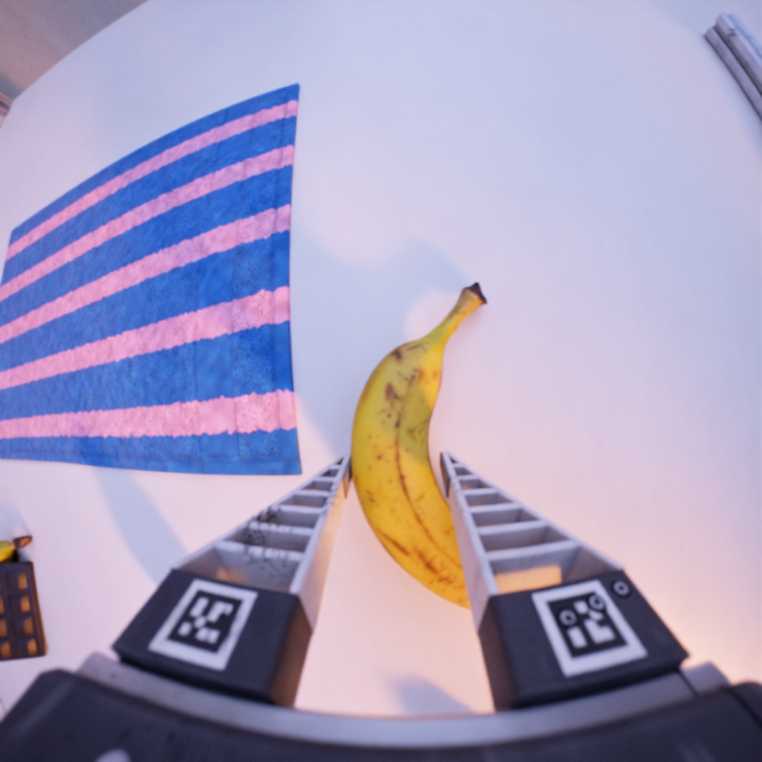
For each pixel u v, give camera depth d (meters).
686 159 0.137
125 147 0.198
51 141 0.227
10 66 0.295
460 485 0.108
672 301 0.134
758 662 0.104
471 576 0.068
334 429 0.152
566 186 0.146
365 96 0.167
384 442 0.114
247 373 0.155
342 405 0.152
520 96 0.154
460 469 0.118
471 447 0.144
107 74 0.224
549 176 0.148
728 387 0.125
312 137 0.168
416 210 0.155
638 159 0.141
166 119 0.193
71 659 0.168
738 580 0.114
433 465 0.145
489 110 0.155
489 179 0.152
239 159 0.169
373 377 0.122
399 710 0.134
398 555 0.109
